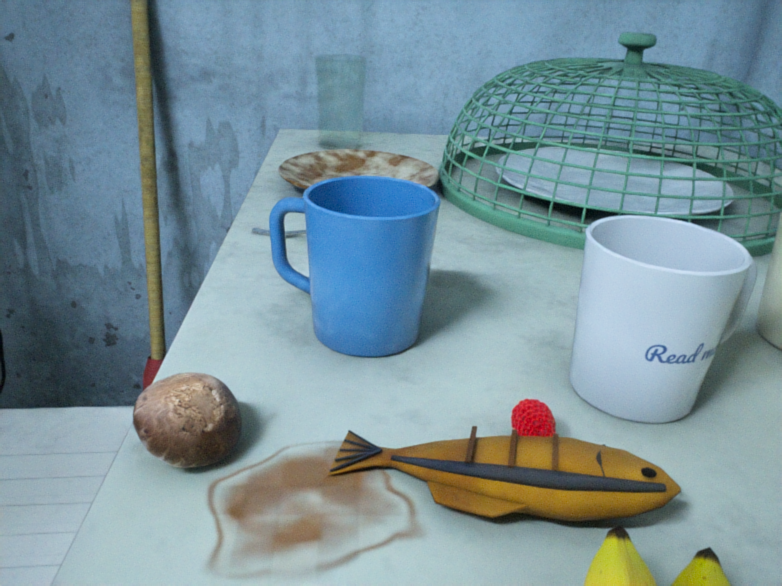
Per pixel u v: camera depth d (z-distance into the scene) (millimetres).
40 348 1117
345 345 385
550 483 265
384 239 349
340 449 306
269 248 531
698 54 951
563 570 255
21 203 1005
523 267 522
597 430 336
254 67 933
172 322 1106
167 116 957
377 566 252
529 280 500
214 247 1050
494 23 921
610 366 336
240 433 305
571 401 358
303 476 294
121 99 944
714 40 944
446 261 526
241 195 1014
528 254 548
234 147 981
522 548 264
